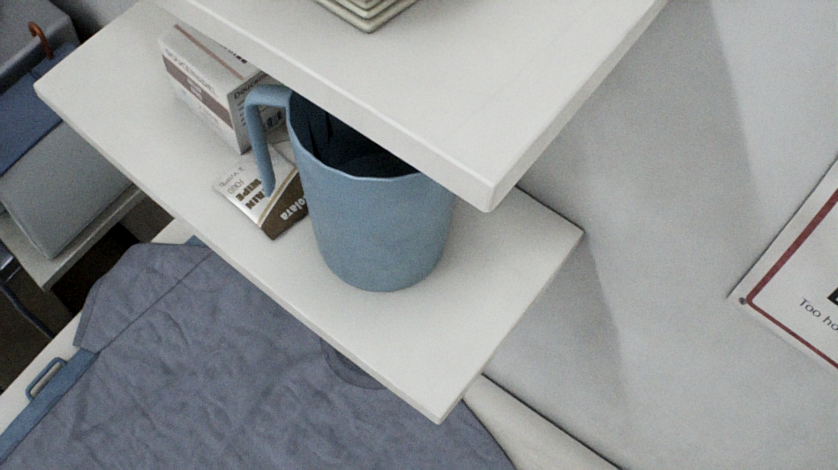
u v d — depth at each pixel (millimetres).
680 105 403
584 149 489
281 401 851
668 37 374
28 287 1520
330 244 478
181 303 912
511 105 260
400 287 515
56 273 929
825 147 347
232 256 529
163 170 567
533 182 555
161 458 802
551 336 713
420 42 275
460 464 818
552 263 536
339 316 507
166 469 795
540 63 272
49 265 930
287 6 284
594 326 645
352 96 260
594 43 280
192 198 554
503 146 249
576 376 739
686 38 366
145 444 809
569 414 820
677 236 486
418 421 845
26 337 1599
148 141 582
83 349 873
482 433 842
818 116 338
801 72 328
